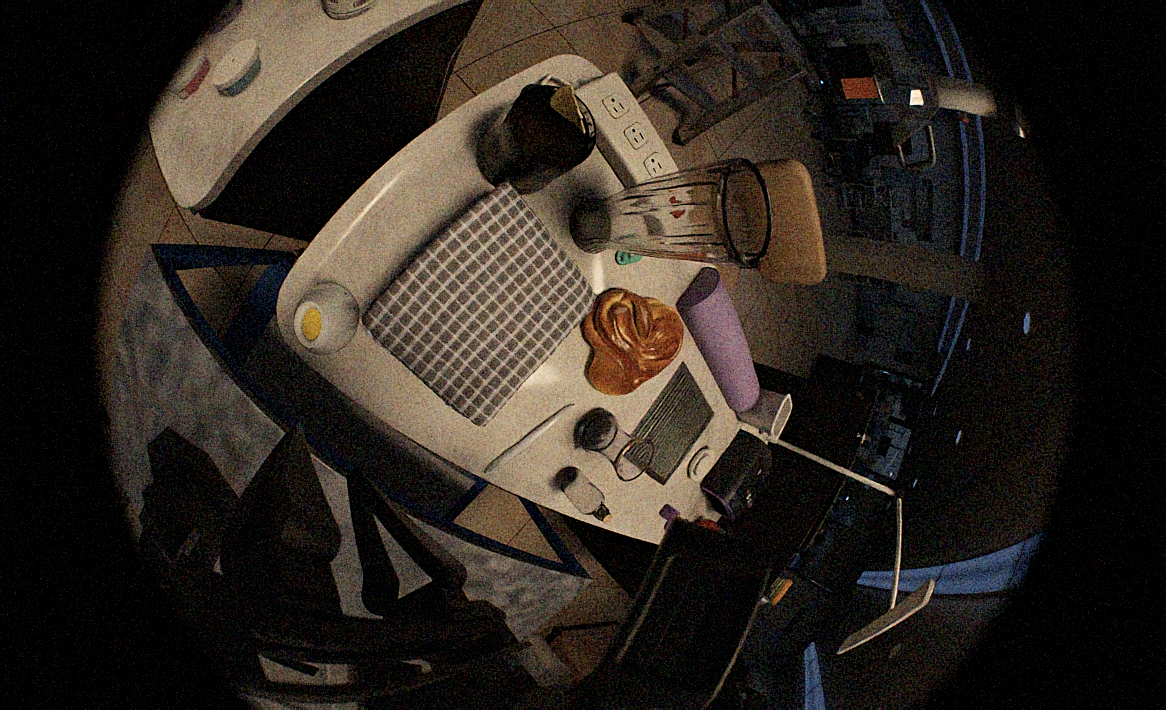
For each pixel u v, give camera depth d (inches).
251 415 7.18
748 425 29.16
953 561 21.62
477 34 27.44
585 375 15.46
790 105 79.69
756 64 63.39
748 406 23.81
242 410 6.87
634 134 12.23
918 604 5.40
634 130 12.23
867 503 154.70
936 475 61.48
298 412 19.81
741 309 78.18
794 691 51.80
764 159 72.33
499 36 29.22
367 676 22.01
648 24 40.75
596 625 83.81
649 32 41.56
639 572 34.45
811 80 80.77
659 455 20.87
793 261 30.08
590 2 33.23
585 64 10.96
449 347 9.17
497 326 9.71
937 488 54.49
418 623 2.48
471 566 15.05
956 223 86.79
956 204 78.63
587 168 12.72
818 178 103.48
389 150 20.52
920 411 155.85
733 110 39.39
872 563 101.03
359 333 9.27
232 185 5.27
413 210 9.35
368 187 8.14
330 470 9.75
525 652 59.51
